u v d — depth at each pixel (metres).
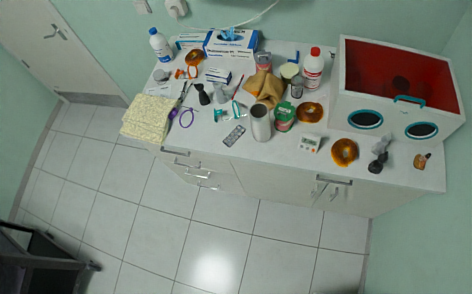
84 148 2.108
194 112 0.986
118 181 1.919
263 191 1.399
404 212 1.056
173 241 1.673
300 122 0.906
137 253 1.665
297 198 1.373
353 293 1.376
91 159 2.046
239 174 1.193
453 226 0.645
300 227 1.603
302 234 1.582
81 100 2.254
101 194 1.893
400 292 0.875
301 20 0.954
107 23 1.183
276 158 0.863
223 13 1.014
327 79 0.968
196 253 1.621
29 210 1.931
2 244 1.107
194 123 0.965
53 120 2.323
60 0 1.032
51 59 1.619
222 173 1.244
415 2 0.697
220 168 1.173
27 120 1.993
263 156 0.872
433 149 0.788
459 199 0.644
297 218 1.629
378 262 1.219
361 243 1.497
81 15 1.137
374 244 1.353
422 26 0.774
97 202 1.869
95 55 1.489
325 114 0.905
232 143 0.908
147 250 1.667
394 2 0.734
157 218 1.755
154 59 1.429
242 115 0.887
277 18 0.977
